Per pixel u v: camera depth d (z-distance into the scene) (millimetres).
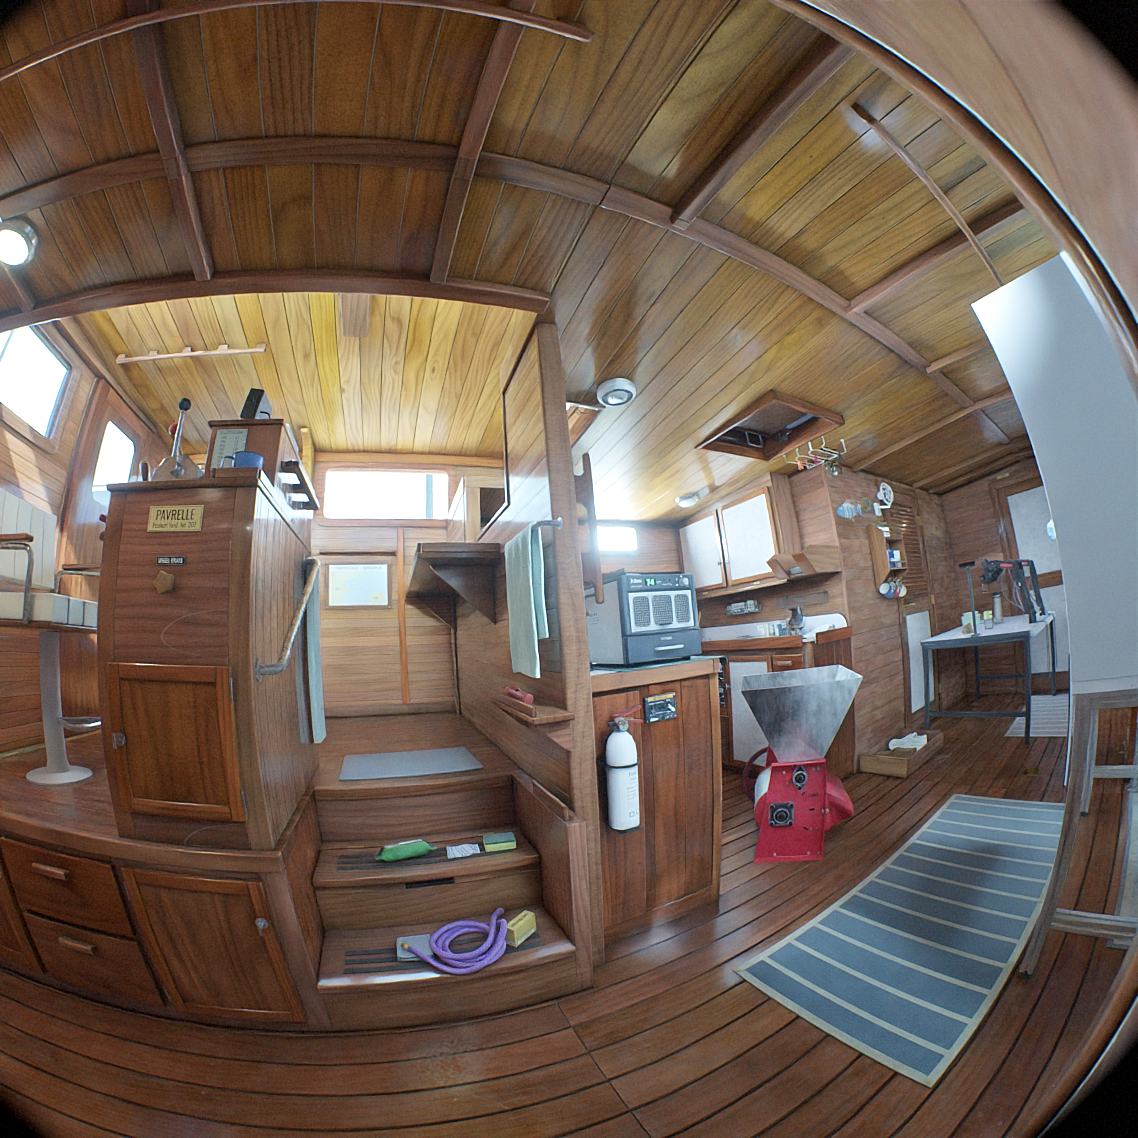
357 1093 433
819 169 655
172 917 571
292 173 647
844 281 1049
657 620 1409
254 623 870
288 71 392
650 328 1365
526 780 1348
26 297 549
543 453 1262
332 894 939
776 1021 591
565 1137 358
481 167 734
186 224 636
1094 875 402
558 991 845
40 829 478
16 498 833
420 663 2926
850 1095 285
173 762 693
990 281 807
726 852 1590
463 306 1823
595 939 982
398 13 331
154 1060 298
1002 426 1865
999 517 2634
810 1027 531
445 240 912
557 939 925
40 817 516
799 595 2662
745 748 2482
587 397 1775
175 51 236
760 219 870
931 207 639
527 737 1425
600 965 967
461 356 2175
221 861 666
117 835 601
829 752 2047
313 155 610
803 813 1428
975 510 2883
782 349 1452
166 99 317
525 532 1190
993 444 2149
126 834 608
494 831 1332
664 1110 402
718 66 448
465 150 662
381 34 369
